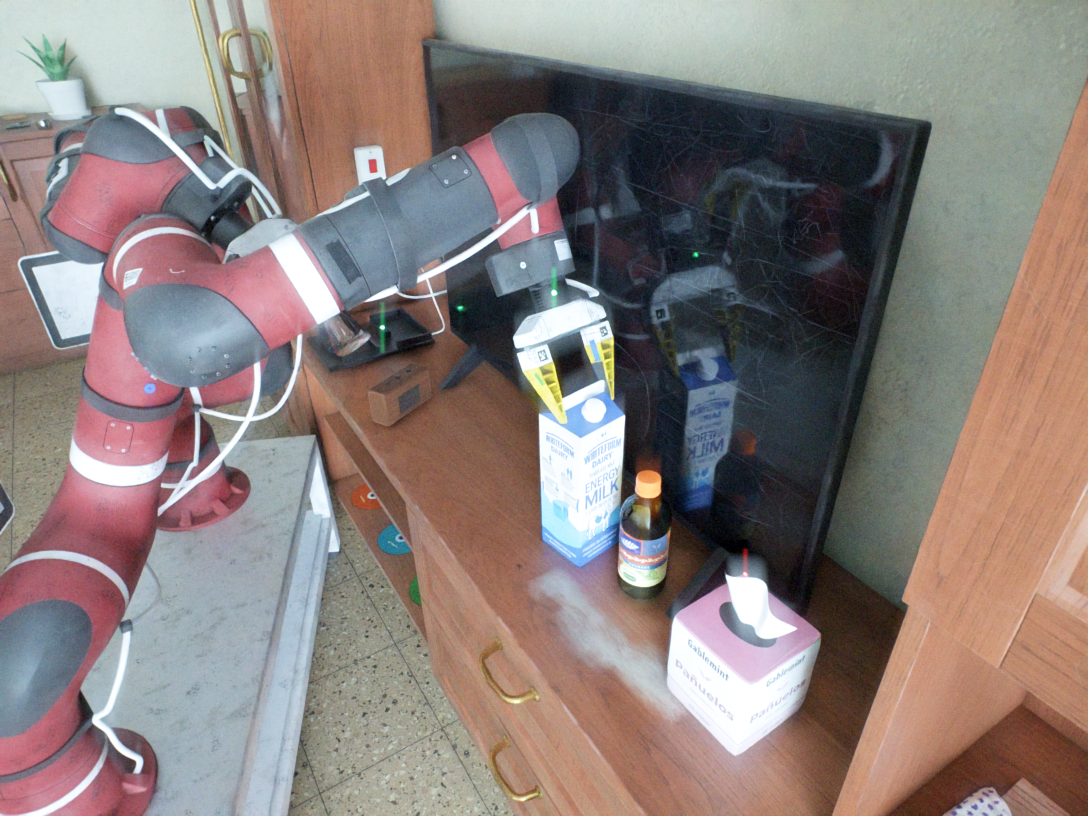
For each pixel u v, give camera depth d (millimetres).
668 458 995
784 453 798
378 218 680
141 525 916
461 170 704
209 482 1434
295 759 1276
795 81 902
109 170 859
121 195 875
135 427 841
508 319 1298
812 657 778
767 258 734
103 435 836
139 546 908
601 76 872
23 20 2626
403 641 1627
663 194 840
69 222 878
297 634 1461
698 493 960
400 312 1751
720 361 843
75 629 777
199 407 1260
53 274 1164
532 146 726
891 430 937
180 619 1227
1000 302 769
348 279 680
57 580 789
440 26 1659
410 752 1399
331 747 1411
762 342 776
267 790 1187
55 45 2704
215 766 1000
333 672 1560
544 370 906
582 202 987
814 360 722
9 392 2627
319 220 681
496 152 718
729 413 857
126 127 859
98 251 904
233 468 1574
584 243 1013
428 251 712
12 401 2572
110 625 827
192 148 1220
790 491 808
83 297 1201
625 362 1015
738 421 847
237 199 917
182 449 1366
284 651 1426
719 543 953
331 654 1601
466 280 1407
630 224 910
